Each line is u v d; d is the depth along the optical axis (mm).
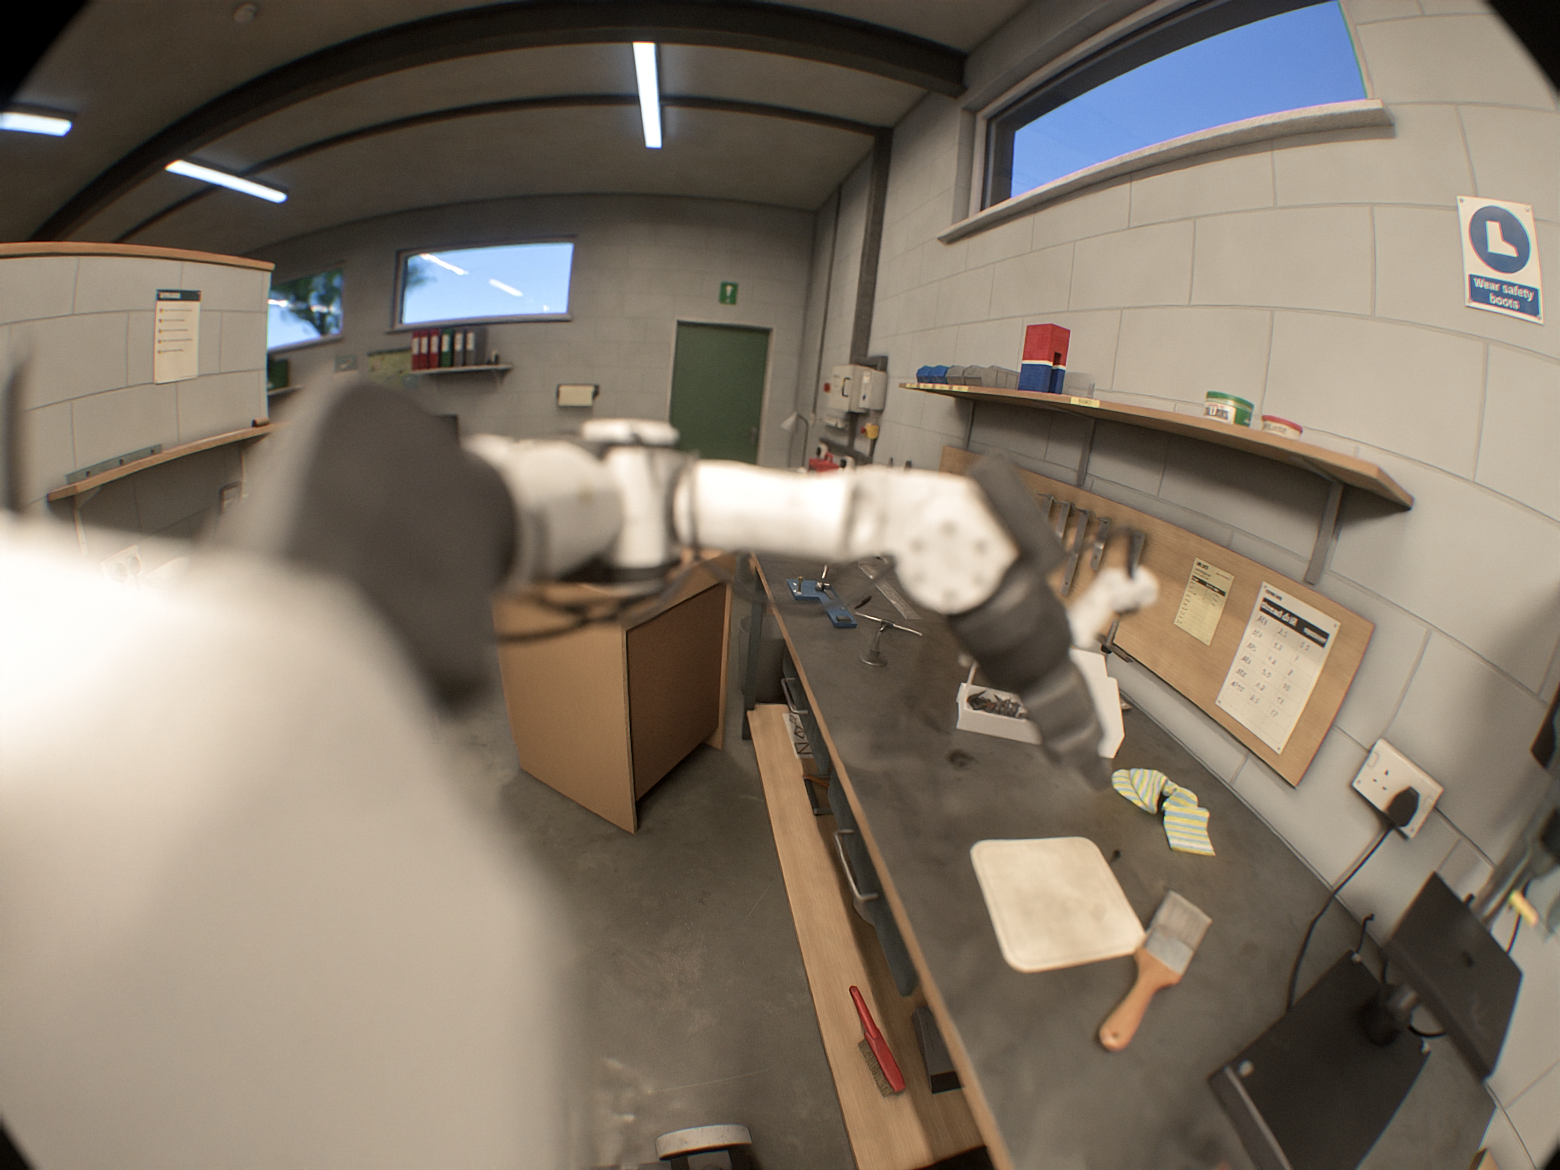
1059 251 1191
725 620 1967
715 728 2143
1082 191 1034
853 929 1281
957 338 1830
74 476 456
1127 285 974
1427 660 394
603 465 360
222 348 957
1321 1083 216
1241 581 761
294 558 93
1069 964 475
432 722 159
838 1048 956
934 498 364
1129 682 1077
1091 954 482
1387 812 404
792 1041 1090
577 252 3693
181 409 841
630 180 3239
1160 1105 292
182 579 52
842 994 1093
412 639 127
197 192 1230
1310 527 617
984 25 1116
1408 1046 184
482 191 3064
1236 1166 194
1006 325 1508
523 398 4150
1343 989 311
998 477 339
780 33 1282
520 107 1820
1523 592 221
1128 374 1030
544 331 3939
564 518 288
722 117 2243
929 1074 881
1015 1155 279
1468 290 206
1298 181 439
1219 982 412
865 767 800
